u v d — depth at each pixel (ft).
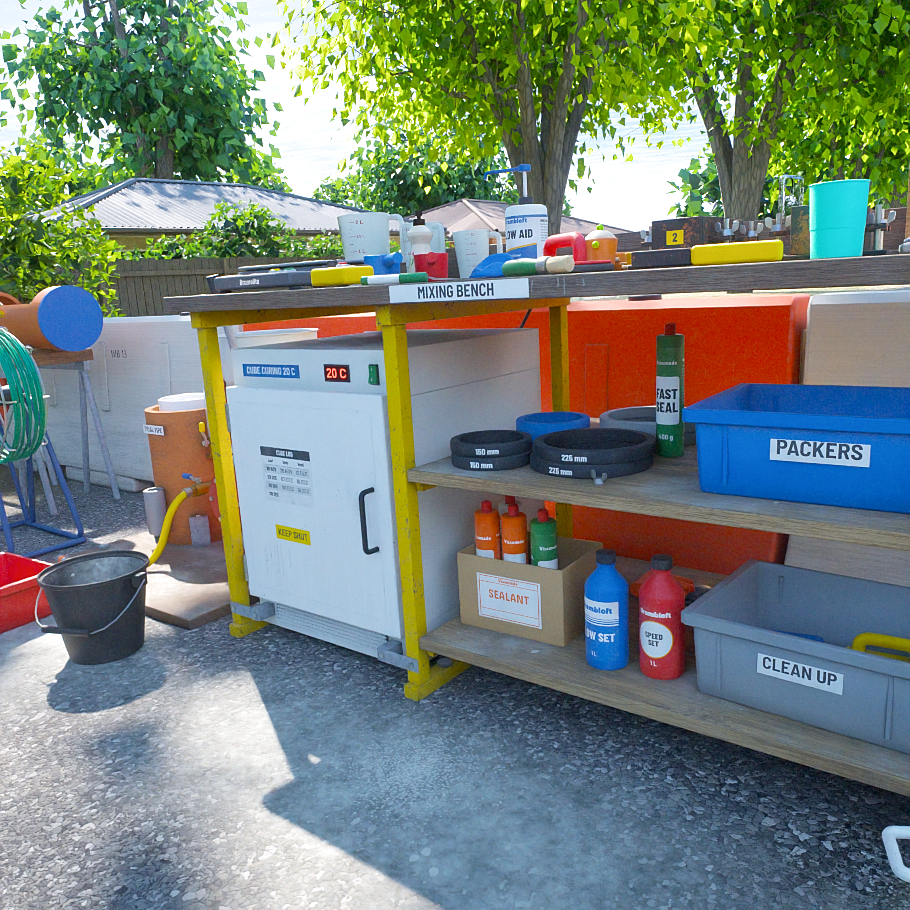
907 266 3.152
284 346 6.238
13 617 7.180
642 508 4.242
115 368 12.243
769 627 5.187
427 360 5.604
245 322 6.504
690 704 4.454
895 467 3.707
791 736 4.099
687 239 4.265
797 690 4.168
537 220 6.383
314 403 5.705
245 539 6.552
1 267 21.145
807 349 6.160
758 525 3.880
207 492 8.965
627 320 7.028
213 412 6.377
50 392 13.552
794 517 3.795
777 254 3.685
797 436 3.925
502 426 6.409
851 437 3.783
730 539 6.517
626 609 4.835
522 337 6.523
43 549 9.271
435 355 5.668
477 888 3.813
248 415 6.186
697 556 6.647
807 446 3.907
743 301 6.434
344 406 5.525
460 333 6.575
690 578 6.259
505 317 7.801
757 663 4.271
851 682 3.971
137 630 6.553
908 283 3.164
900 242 5.196
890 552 5.836
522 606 5.343
